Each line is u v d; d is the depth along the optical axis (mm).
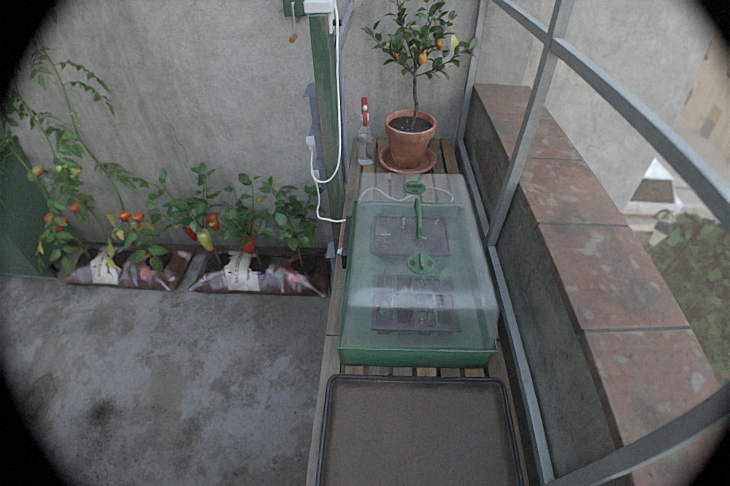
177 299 1897
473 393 778
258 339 1737
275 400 1523
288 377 1601
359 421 735
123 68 1391
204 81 1444
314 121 990
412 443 703
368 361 802
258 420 1458
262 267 1945
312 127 1055
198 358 1654
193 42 1325
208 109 1541
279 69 1412
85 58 1346
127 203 1955
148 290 1935
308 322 1811
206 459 1333
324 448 666
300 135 1633
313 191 1632
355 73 1422
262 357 1669
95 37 1285
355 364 815
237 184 1845
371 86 1458
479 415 743
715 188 312
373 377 767
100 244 2188
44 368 1551
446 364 805
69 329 1727
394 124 1336
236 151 1699
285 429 1436
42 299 1855
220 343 1716
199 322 1798
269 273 1908
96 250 2017
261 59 1381
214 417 1458
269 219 2024
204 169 1721
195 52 1354
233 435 1409
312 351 1696
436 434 716
